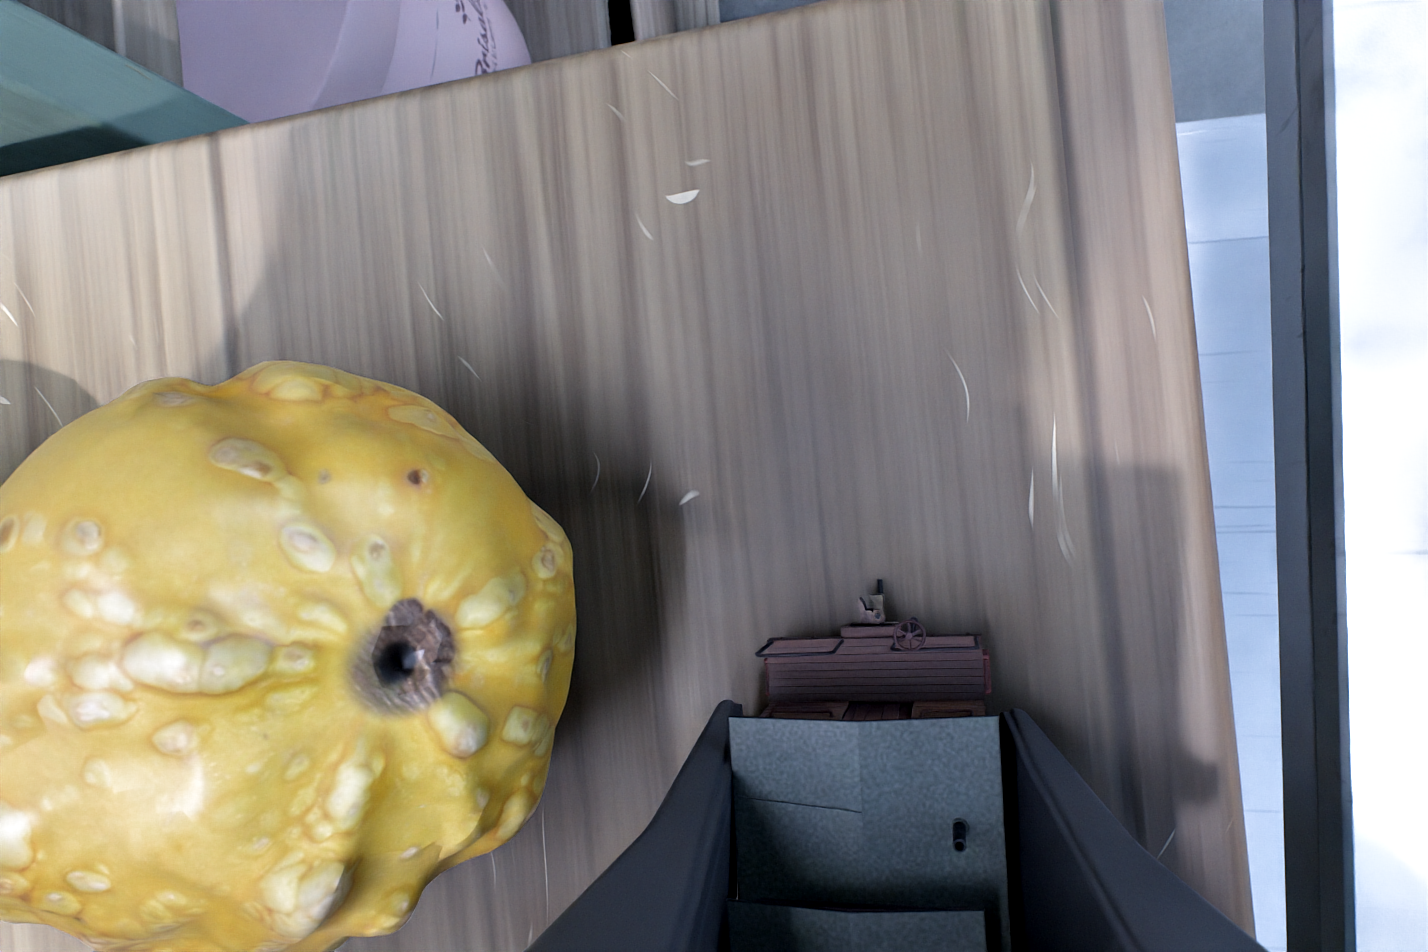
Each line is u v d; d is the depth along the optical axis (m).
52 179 0.157
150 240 0.152
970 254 0.124
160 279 0.152
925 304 0.125
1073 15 0.121
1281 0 0.219
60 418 0.157
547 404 0.137
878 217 0.127
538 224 0.137
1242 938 0.077
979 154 0.124
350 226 0.144
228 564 0.081
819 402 0.129
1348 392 0.190
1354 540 0.190
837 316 0.128
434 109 0.141
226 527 0.081
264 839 0.083
